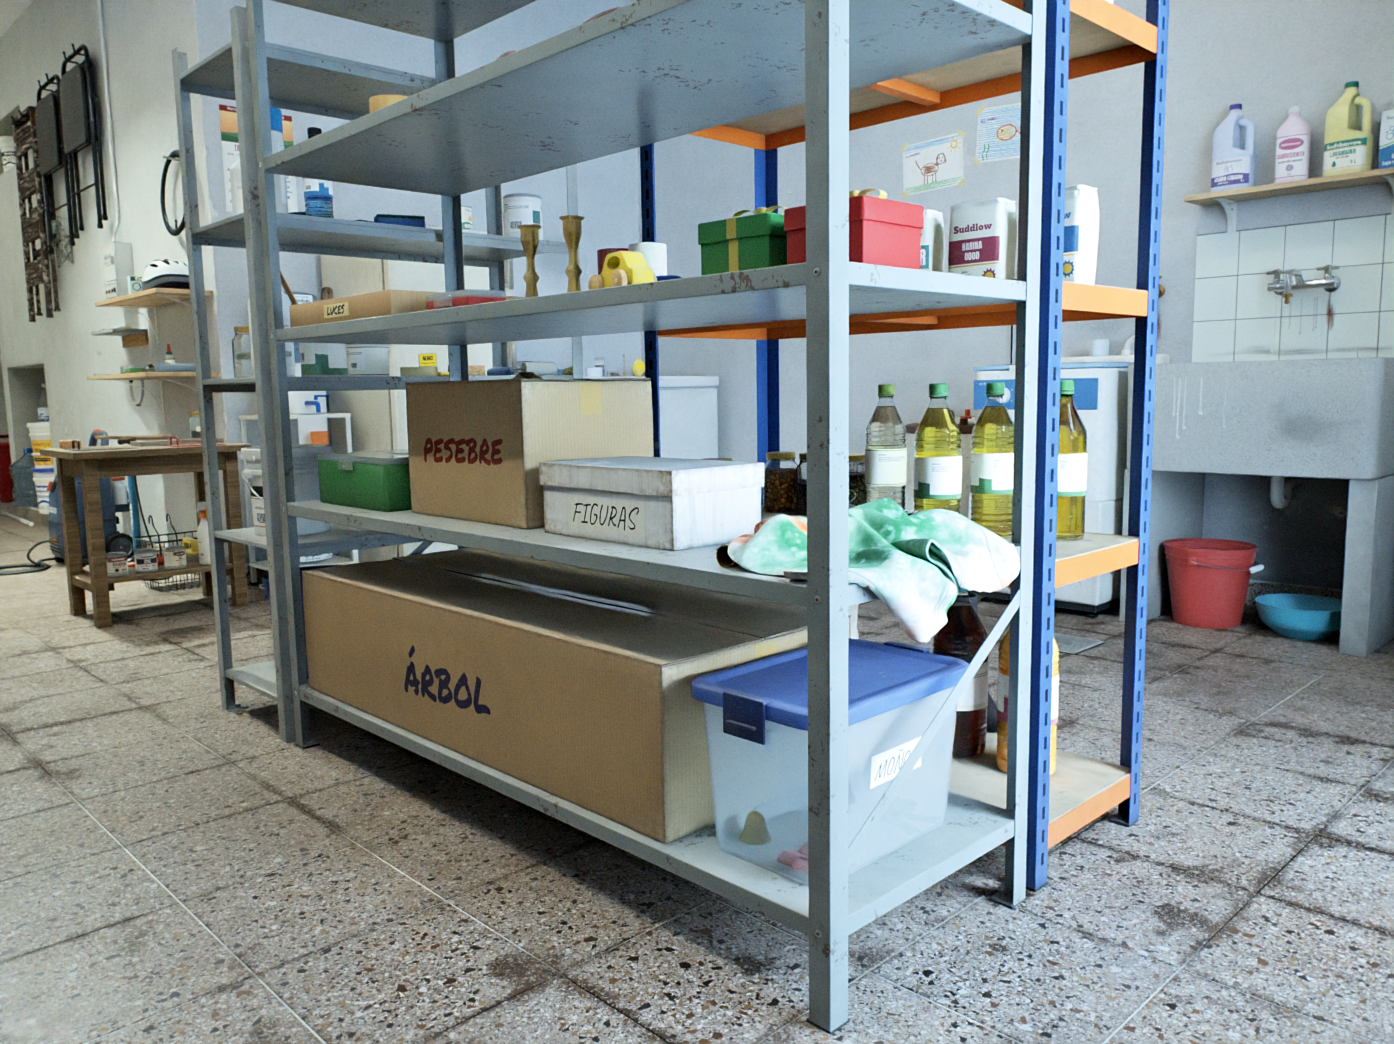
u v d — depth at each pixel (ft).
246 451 8.273
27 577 15.643
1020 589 5.077
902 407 15.389
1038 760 5.344
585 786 5.427
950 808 5.390
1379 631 10.147
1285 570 11.906
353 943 5.055
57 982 4.762
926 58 5.086
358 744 7.925
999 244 6.039
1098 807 5.902
